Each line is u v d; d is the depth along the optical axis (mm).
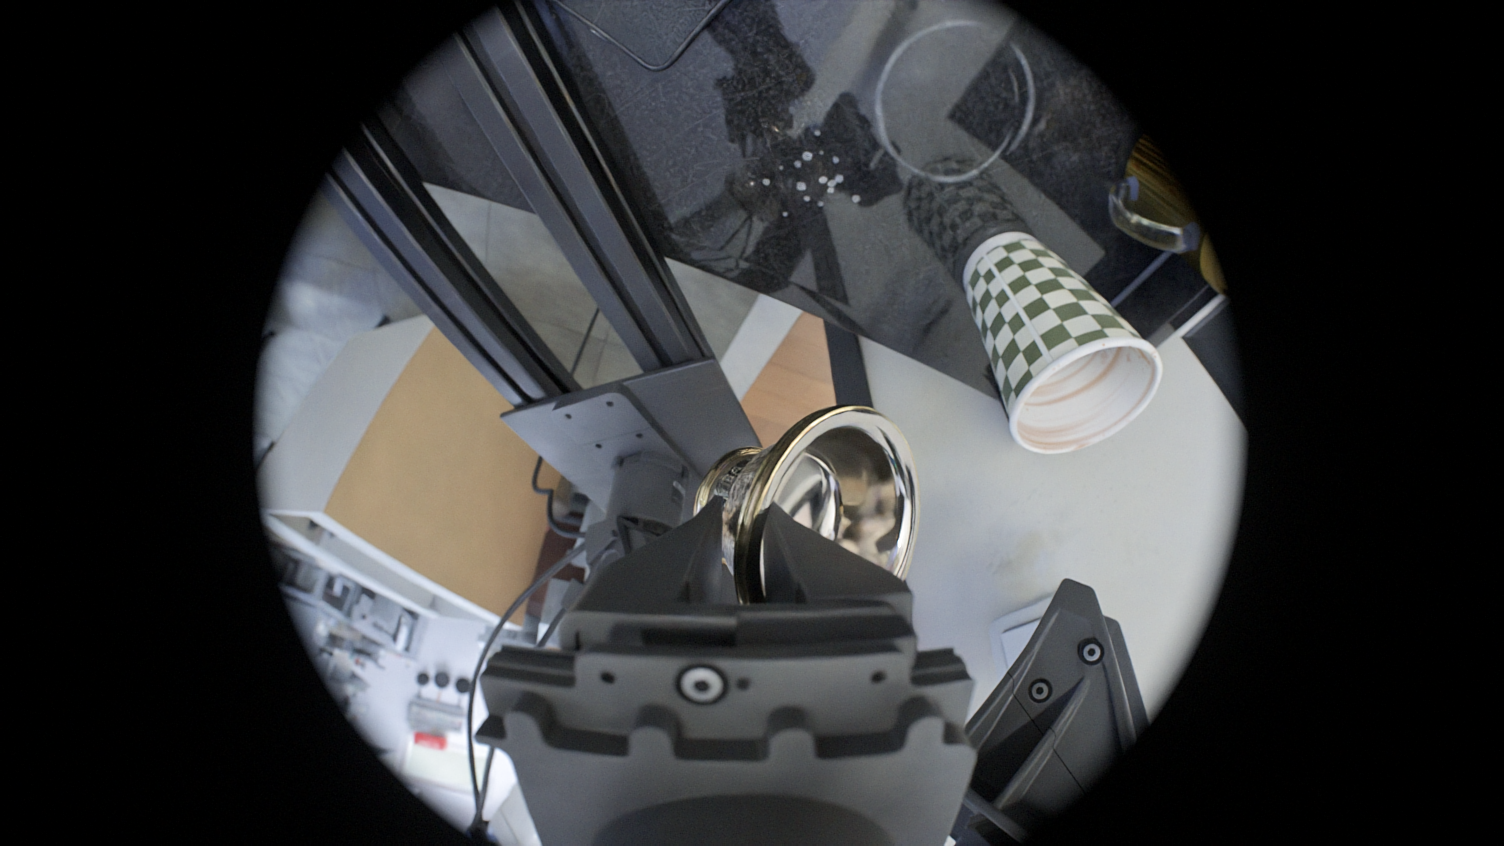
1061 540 303
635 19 157
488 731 55
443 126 195
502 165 220
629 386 308
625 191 232
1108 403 219
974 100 188
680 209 250
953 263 273
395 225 204
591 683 58
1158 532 230
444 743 3809
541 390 321
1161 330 244
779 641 65
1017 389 202
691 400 319
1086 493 293
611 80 188
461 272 259
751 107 202
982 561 371
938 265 275
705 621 69
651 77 188
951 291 291
